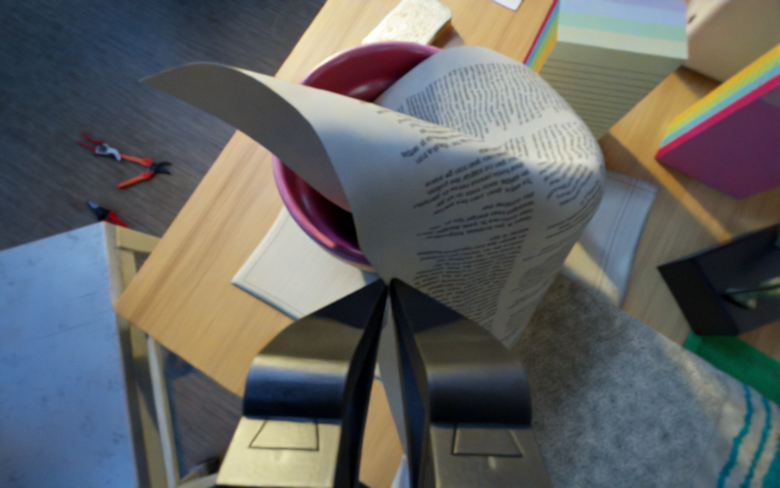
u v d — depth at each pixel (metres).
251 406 0.068
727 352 0.292
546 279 0.190
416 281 0.148
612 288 0.305
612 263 0.311
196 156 1.344
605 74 0.240
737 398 0.258
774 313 0.258
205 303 0.325
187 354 0.317
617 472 0.253
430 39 0.348
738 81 0.264
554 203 0.133
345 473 0.077
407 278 0.145
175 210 1.307
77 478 0.315
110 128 1.385
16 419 0.327
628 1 0.228
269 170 0.346
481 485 0.058
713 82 0.340
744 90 0.250
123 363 0.334
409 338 0.093
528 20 0.363
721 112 0.262
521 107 0.203
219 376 0.312
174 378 1.193
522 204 0.126
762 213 0.314
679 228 0.316
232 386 0.310
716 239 0.312
